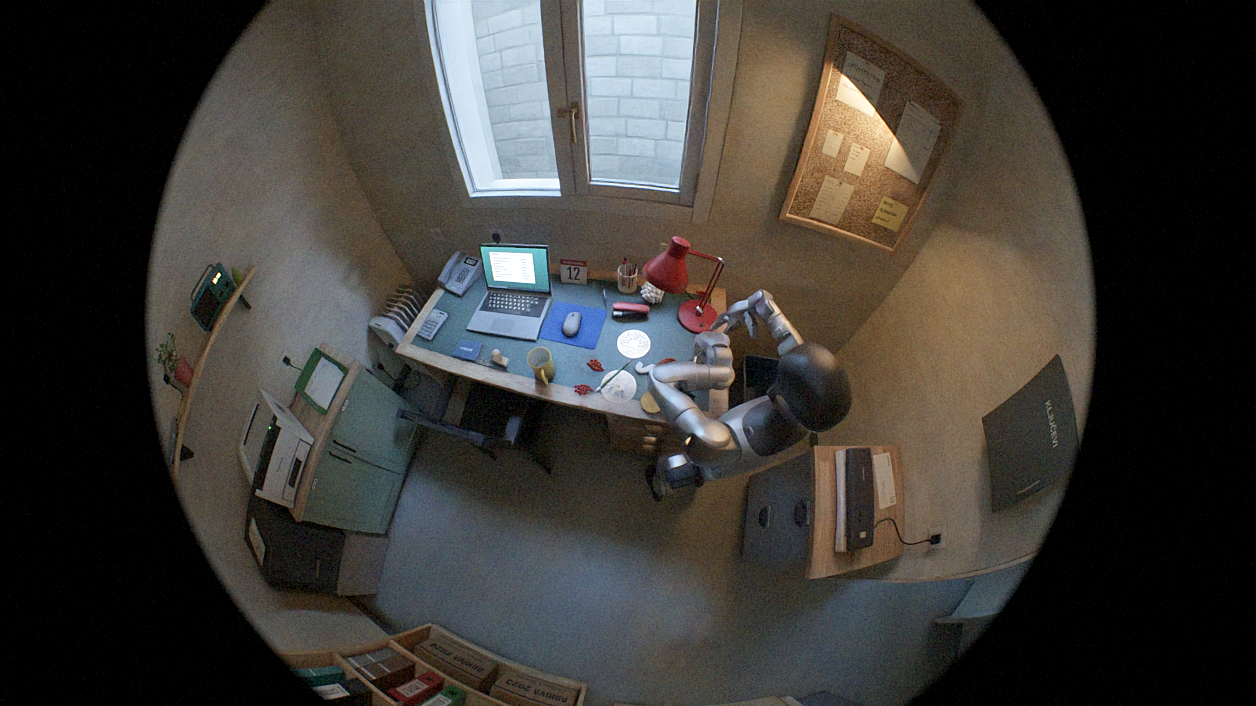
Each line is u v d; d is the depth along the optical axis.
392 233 1.344
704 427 0.479
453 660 0.495
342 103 0.637
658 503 1.311
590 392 0.925
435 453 1.422
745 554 1.005
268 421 0.496
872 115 0.475
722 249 1.067
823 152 0.642
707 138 0.743
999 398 0.279
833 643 0.577
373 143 0.850
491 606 0.899
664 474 0.840
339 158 0.846
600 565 1.104
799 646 0.645
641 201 0.984
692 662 0.711
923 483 0.520
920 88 0.309
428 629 0.650
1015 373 0.225
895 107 0.413
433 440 1.473
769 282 1.134
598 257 1.242
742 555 1.029
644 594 1.001
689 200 0.943
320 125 0.631
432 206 1.147
